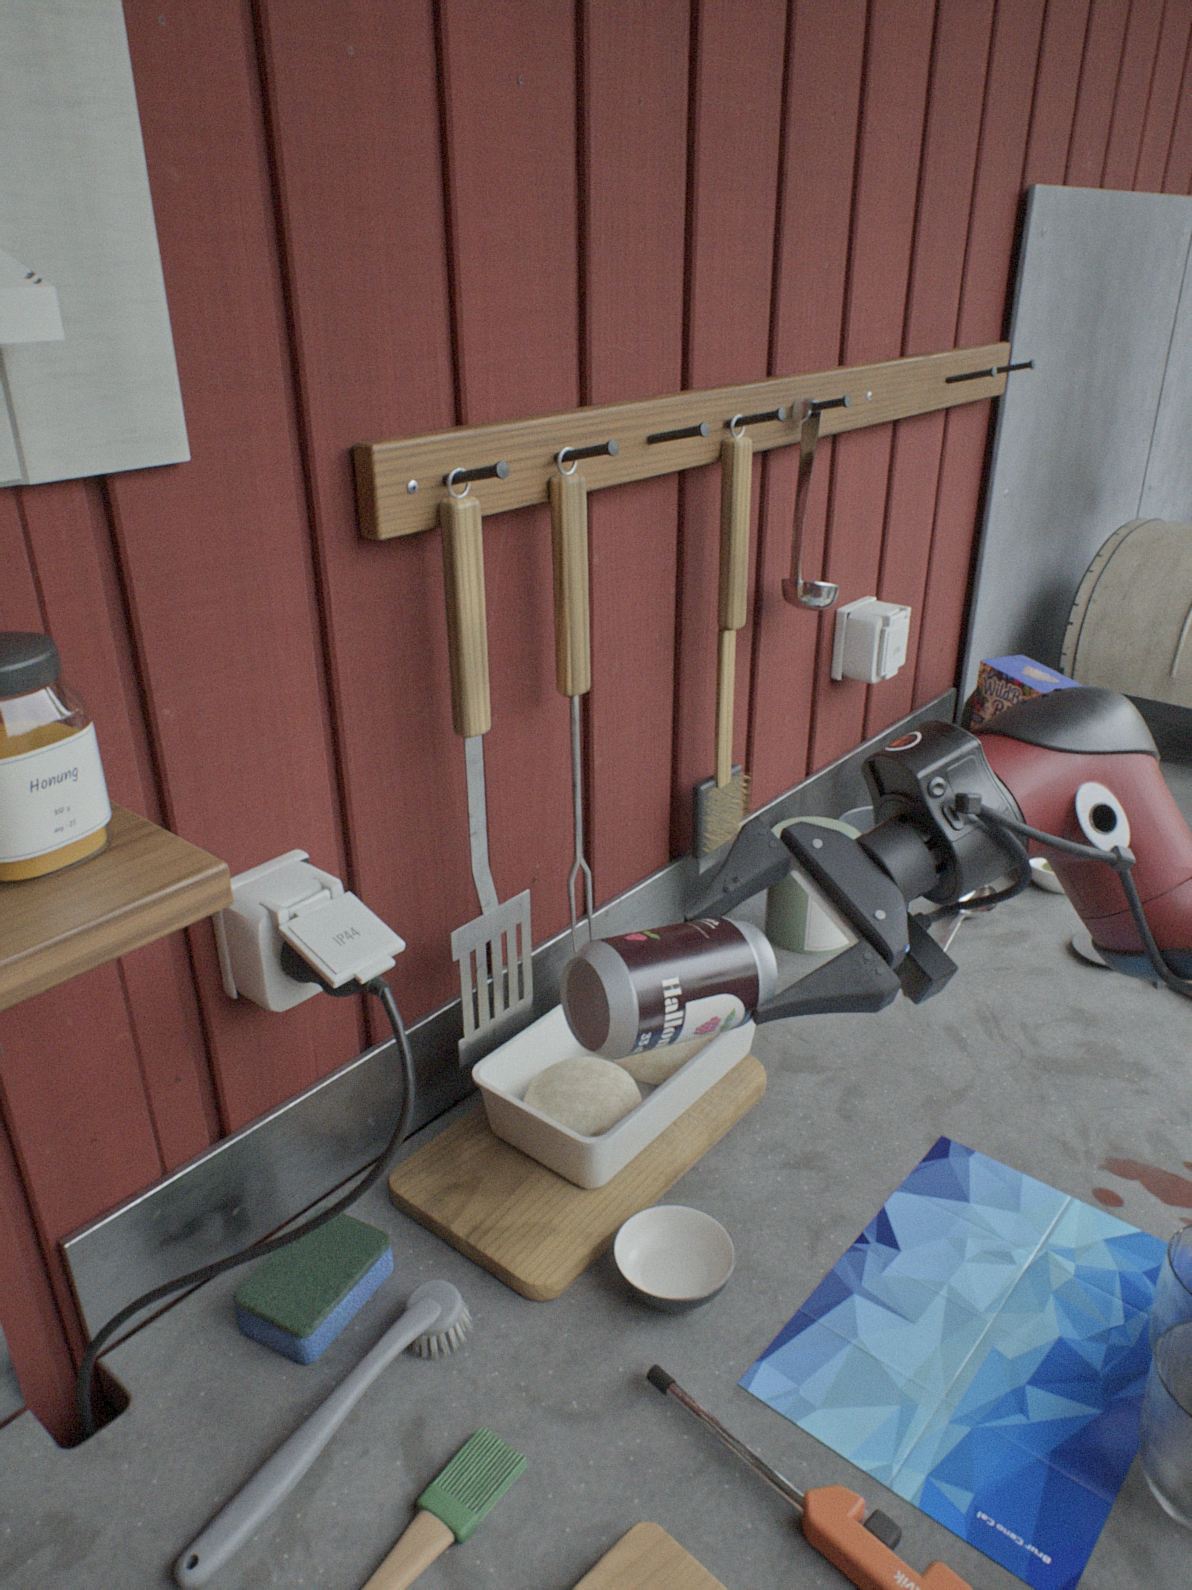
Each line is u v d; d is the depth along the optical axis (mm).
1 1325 699
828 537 1240
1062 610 1829
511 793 947
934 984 730
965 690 1605
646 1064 958
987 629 1604
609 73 813
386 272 716
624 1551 625
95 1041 708
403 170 706
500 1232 832
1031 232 1363
